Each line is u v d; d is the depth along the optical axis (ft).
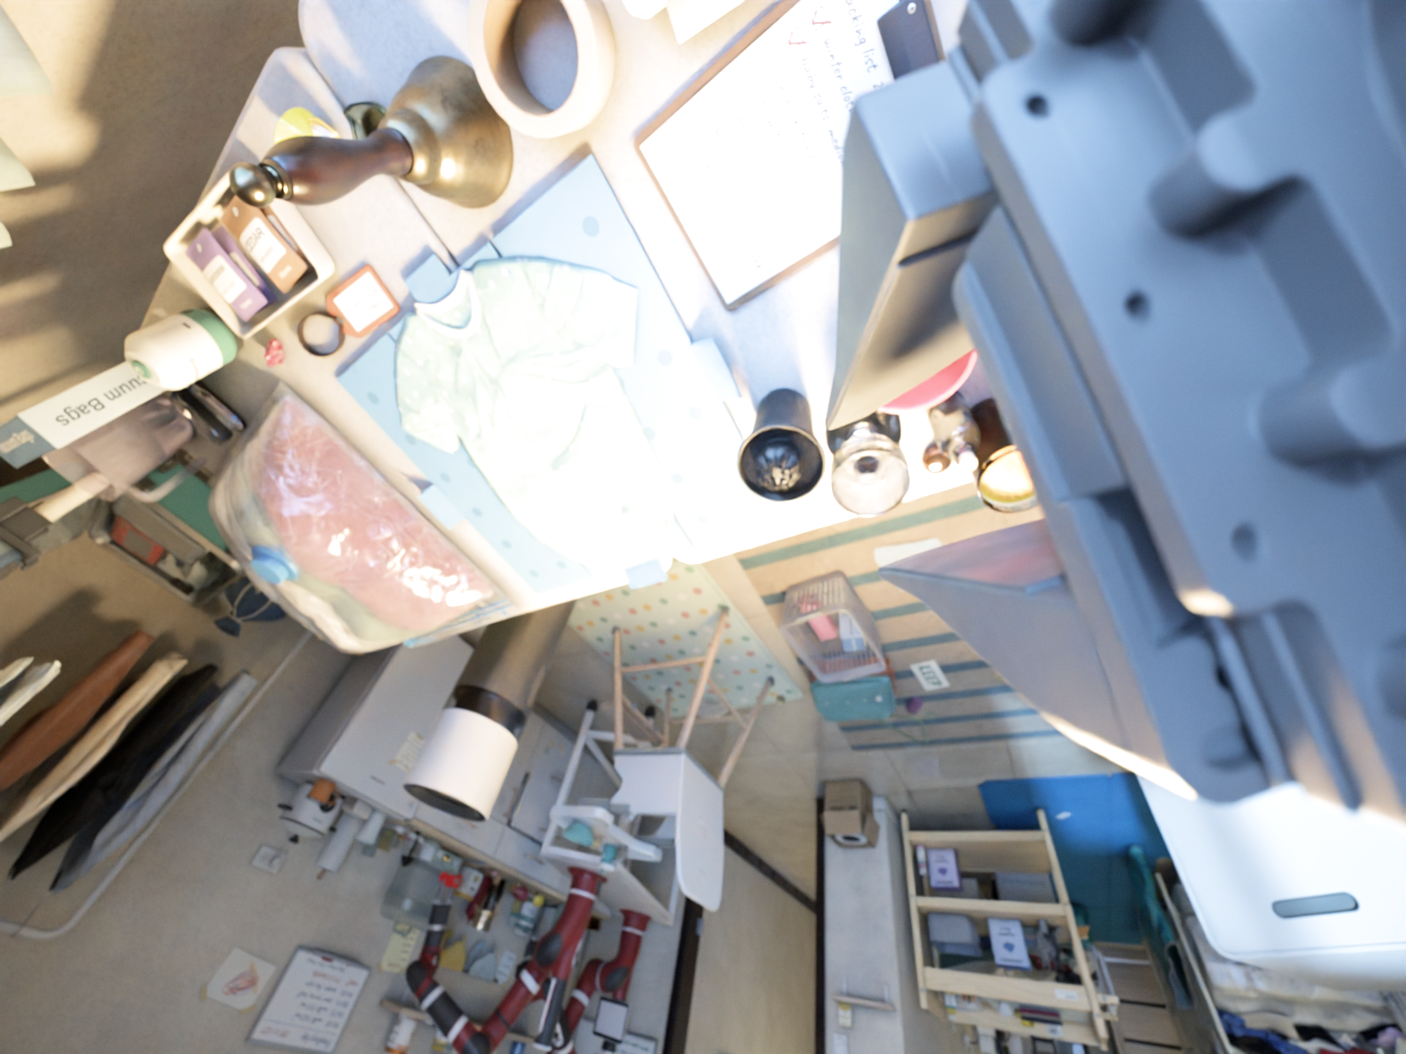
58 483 3.505
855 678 5.907
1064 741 7.070
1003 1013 7.376
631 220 1.429
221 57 1.987
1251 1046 7.497
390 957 7.443
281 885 6.557
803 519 2.053
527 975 6.822
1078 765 7.438
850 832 8.624
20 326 2.487
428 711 7.541
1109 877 10.163
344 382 2.034
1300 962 3.355
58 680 5.297
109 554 5.922
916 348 0.320
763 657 7.108
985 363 0.177
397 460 2.322
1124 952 13.648
